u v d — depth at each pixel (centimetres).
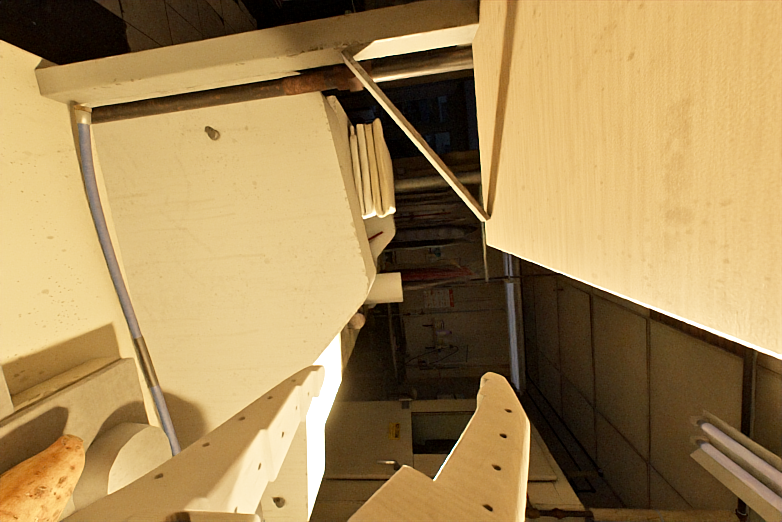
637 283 10.7
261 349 47.2
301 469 49.5
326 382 79.9
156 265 47.0
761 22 6.4
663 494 199.6
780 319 6.6
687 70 8.1
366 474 181.9
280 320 46.1
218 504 5.7
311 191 42.8
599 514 146.5
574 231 14.4
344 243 43.3
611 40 10.7
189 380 49.3
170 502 5.3
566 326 301.9
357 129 58.9
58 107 32.3
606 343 242.8
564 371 321.2
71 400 26.5
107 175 45.8
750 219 7.0
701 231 8.2
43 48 110.6
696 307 8.6
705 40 7.6
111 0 139.7
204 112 42.8
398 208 184.7
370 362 407.4
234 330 47.2
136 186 45.5
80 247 33.1
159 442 30.7
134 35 150.4
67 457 22.6
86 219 34.0
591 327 263.7
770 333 6.8
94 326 33.6
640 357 207.9
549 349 353.6
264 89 35.2
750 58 6.7
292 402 9.0
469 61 32.6
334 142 42.4
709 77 7.6
